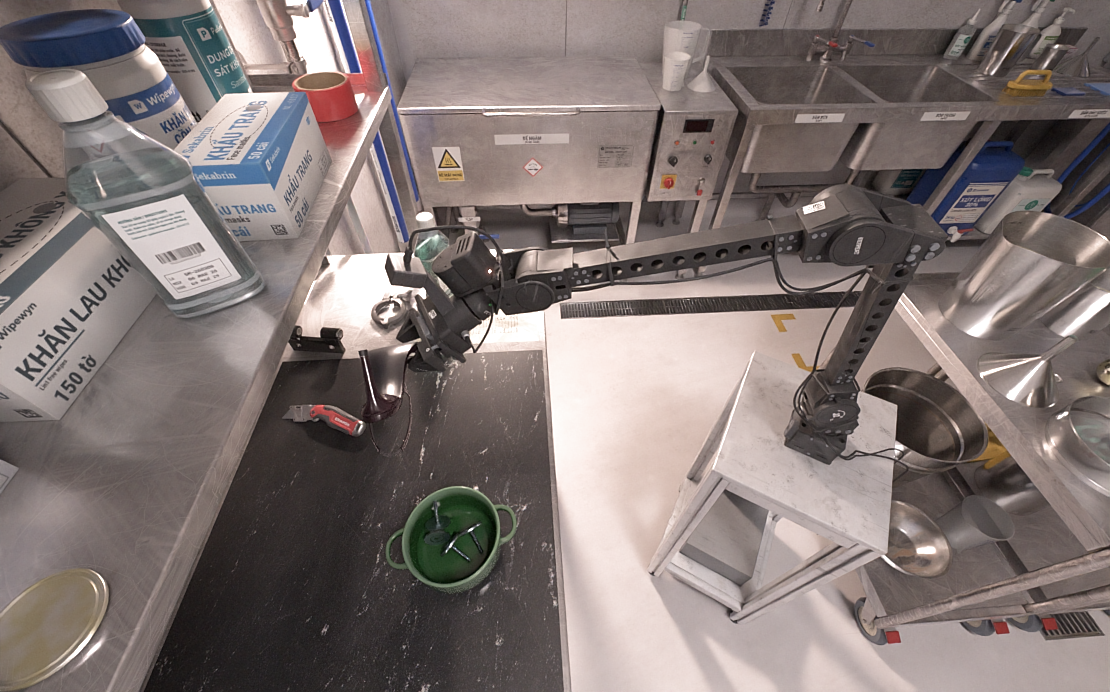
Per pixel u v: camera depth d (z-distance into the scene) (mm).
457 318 633
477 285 603
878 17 2106
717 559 1285
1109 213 2356
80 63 433
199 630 609
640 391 1963
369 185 1565
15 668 256
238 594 638
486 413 839
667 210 2831
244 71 802
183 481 336
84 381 389
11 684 252
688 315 2272
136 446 354
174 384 393
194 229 395
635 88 1821
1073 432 822
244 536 689
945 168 2197
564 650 601
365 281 1075
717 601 1435
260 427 813
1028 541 1372
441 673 582
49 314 363
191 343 424
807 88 2173
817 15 2082
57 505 323
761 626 1391
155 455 349
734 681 1301
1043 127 2588
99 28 438
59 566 297
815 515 823
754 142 1923
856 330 670
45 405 357
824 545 1551
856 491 854
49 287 363
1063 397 943
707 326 2224
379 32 1755
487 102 1709
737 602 1312
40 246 382
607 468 1726
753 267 2528
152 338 427
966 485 1475
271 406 842
